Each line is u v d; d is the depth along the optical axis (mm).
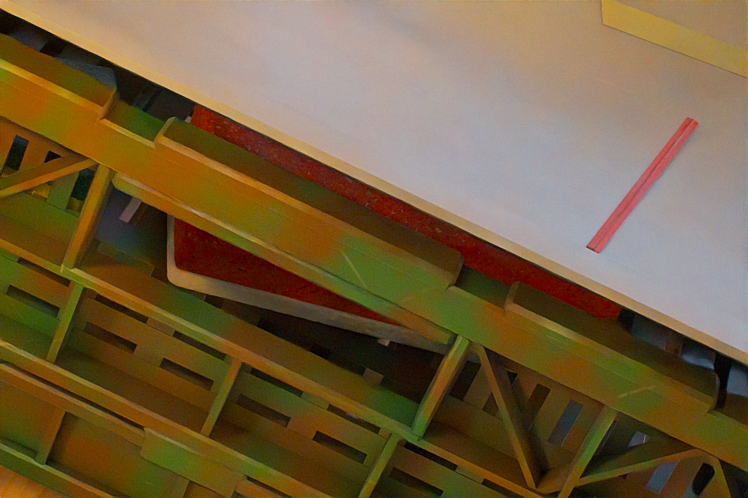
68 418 627
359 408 598
